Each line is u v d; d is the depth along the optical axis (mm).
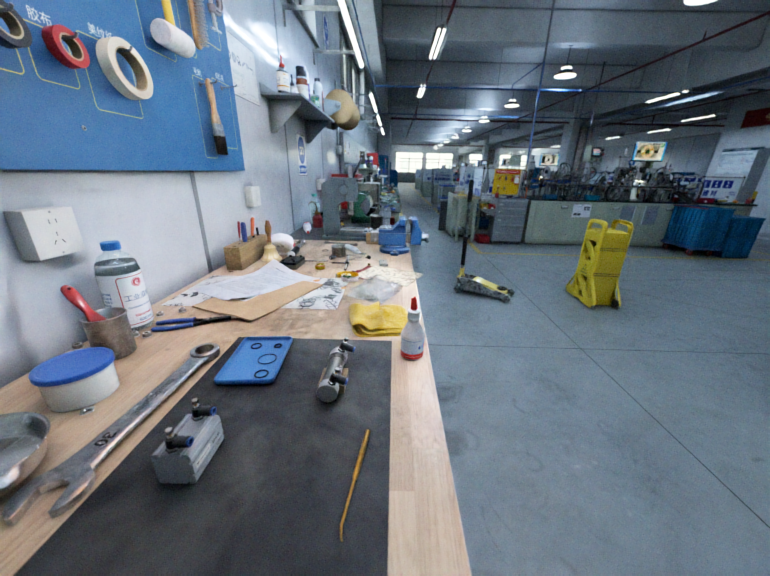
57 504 339
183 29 927
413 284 1048
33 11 550
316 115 2083
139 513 339
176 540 315
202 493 360
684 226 5084
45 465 393
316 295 932
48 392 461
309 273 1128
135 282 682
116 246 658
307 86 1811
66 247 611
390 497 364
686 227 5049
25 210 554
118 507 344
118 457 406
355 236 1779
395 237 1417
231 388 530
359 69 6064
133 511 341
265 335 705
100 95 673
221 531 324
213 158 1090
